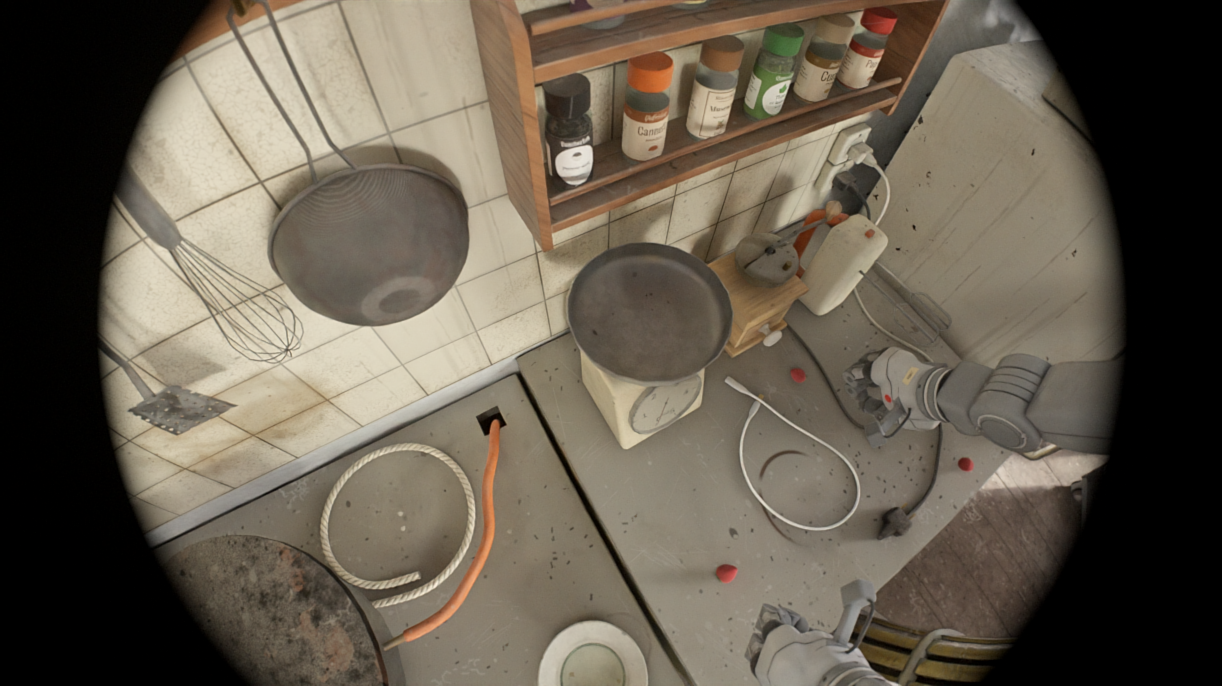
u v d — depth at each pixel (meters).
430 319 0.557
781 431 0.689
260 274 0.379
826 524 0.617
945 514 0.622
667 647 0.629
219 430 0.493
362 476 0.680
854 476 0.654
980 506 1.424
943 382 0.438
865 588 0.345
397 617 0.579
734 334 0.731
